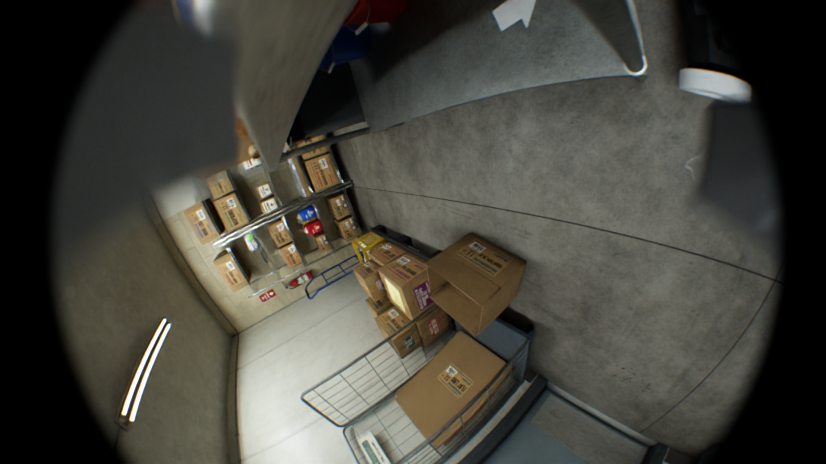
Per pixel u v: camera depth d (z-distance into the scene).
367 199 2.606
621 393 0.815
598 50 0.311
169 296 1.578
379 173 2.032
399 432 1.283
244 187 2.354
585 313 0.902
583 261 0.824
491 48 0.506
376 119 1.171
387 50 0.824
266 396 1.670
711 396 0.349
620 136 0.519
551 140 0.727
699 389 0.413
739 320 0.278
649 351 0.642
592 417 1.030
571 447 0.921
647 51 0.323
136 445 0.373
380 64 0.909
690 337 0.466
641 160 0.494
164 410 0.785
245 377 1.897
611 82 0.460
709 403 0.351
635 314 0.676
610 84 0.466
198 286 2.192
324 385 1.747
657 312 0.587
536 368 1.396
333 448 1.211
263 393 1.702
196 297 2.127
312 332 2.423
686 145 0.356
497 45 0.487
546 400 1.281
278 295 2.908
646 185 0.510
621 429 0.842
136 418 0.507
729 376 0.285
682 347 0.500
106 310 0.685
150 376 0.845
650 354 0.639
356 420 1.372
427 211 1.670
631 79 0.407
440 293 1.367
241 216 2.094
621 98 0.461
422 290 1.618
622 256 0.667
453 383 1.393
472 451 1.056
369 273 1.848
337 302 2.858
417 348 1.949
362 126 1.878
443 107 0.765
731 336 0.304
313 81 1.084
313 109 1.132
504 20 0.427
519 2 0.368
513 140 0.859
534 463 0.926
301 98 0.103
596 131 0.578
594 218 0.716
